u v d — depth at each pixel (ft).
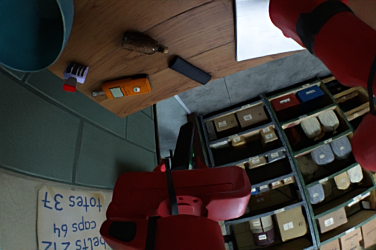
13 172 0.657
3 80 0.690
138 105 1.682
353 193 4.008
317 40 0.603
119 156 1.843
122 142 1.994
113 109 1.656
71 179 1.117
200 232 0.378
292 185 5.735
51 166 0.975
